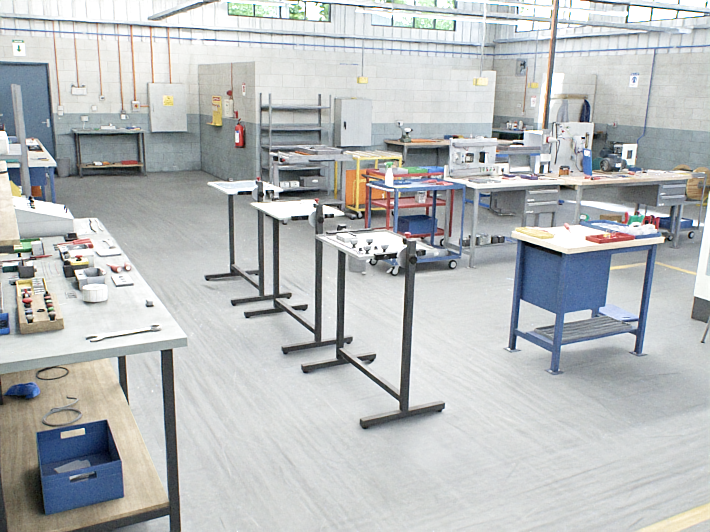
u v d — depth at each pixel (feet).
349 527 9.713
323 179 38.832
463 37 55.600
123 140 45.629
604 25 36.774
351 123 39.158
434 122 42.755
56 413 11.559
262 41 48.194
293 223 30.870
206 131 46.482
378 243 13.400
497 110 57.735
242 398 13.606
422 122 42.358
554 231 15.992
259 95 37.247
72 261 11.130
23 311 8.961
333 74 38.917
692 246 28.228
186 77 46.512
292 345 15.945
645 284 16.002
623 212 35.840
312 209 16.547
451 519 9.951
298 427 12.511
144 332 8.737
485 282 22.208
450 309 19.406
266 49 48.559
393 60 53.326
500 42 55.359
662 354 16.452
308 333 17.255
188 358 15.508
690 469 11.437
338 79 39.129
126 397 12.808
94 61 43.684
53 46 42.428
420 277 22.602
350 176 33.040
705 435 12.591
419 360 15.723
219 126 43.673
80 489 8.975
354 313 18.860
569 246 14.483
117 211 32.655
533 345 16.824
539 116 46.455
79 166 43.061
